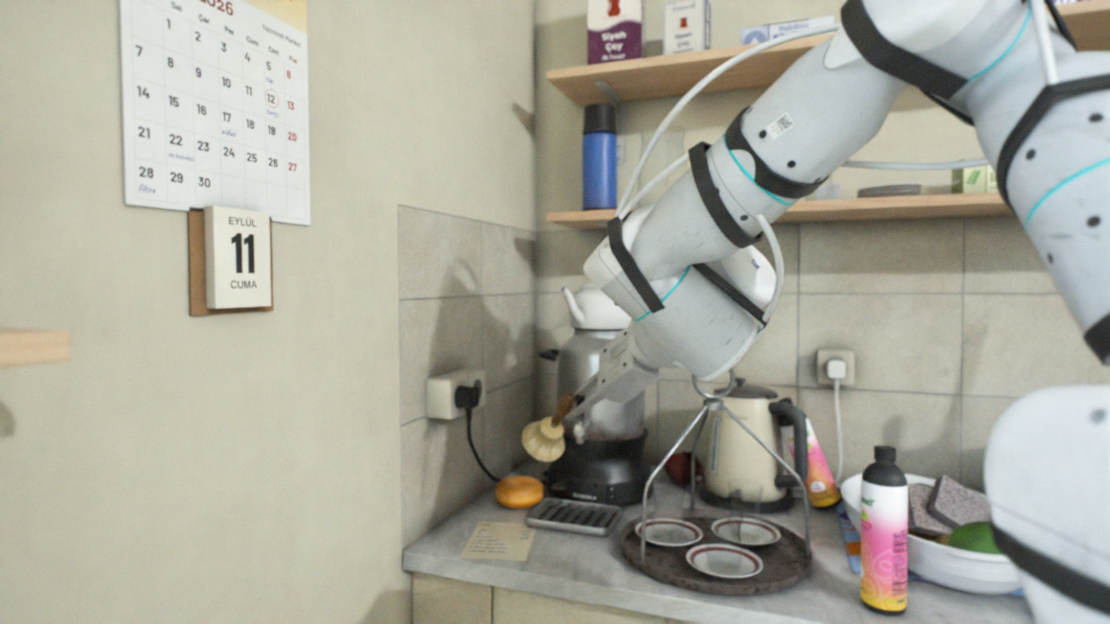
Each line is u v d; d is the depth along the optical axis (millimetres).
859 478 1149
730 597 849
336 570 850
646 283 719
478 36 1241
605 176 1342
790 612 810
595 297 1217
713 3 1379
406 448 1010
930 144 1244
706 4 1257
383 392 949
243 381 700
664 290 726
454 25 1149
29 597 500
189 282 633
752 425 1166
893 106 1264
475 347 1239
